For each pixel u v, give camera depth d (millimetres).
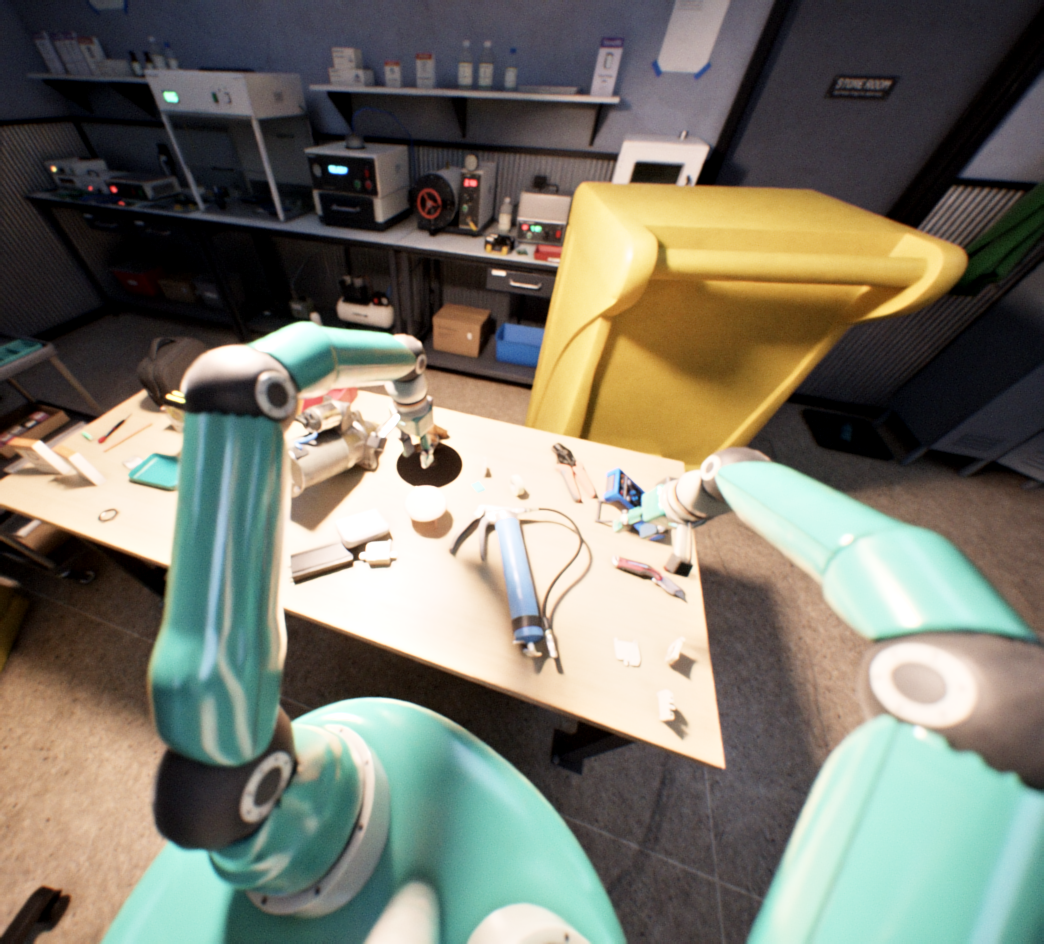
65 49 2392
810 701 1348
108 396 2495
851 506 297
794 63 1703
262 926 371
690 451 1563
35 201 2661
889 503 2000
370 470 1065
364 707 510
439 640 749
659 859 1066
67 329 3064
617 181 1744
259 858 316
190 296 3080
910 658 206
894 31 1569
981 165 1674
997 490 2083
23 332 2826
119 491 993
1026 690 173
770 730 1285
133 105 2621
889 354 2253
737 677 1397
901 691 202
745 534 1842
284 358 346
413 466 1075
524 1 1753
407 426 665
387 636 752
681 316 1130
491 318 2880
